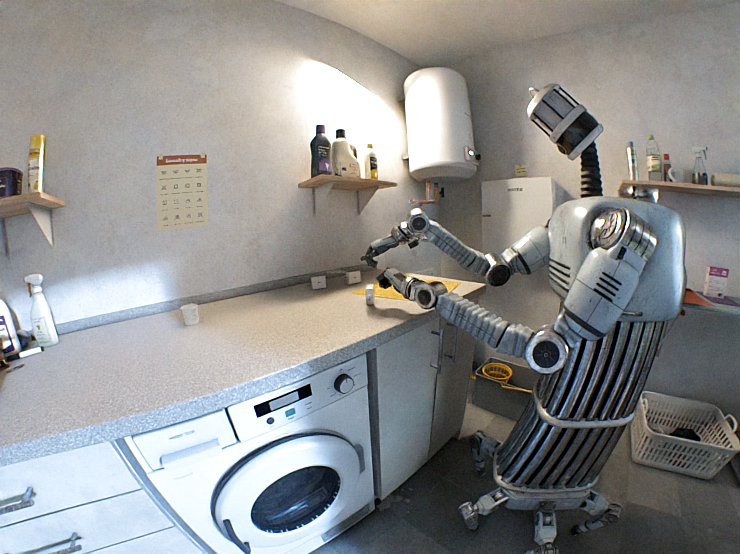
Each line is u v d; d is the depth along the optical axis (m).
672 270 0.322
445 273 2.012
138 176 0.668
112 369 0.372
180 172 0.779
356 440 0.678
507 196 1.376
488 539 0.605
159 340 0.547
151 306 0.757
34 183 0.320
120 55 0.459
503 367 1.507
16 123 0.259
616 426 0.454
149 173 0.696
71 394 0.253
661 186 0.683
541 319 1.469
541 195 1.217
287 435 0.525
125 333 0.571
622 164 0.906
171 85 0.655
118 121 0.554
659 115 0.639
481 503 0.615
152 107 0.633
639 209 0.351
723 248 0.513
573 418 0.505
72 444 0.177
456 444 1.179
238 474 0.408
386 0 0.889
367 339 0.588
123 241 0.669
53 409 0.200
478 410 1.429
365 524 0.756
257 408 0.460
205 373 0.417
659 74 0.545
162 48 0.567
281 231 1.120
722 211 0.490
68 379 0.290
